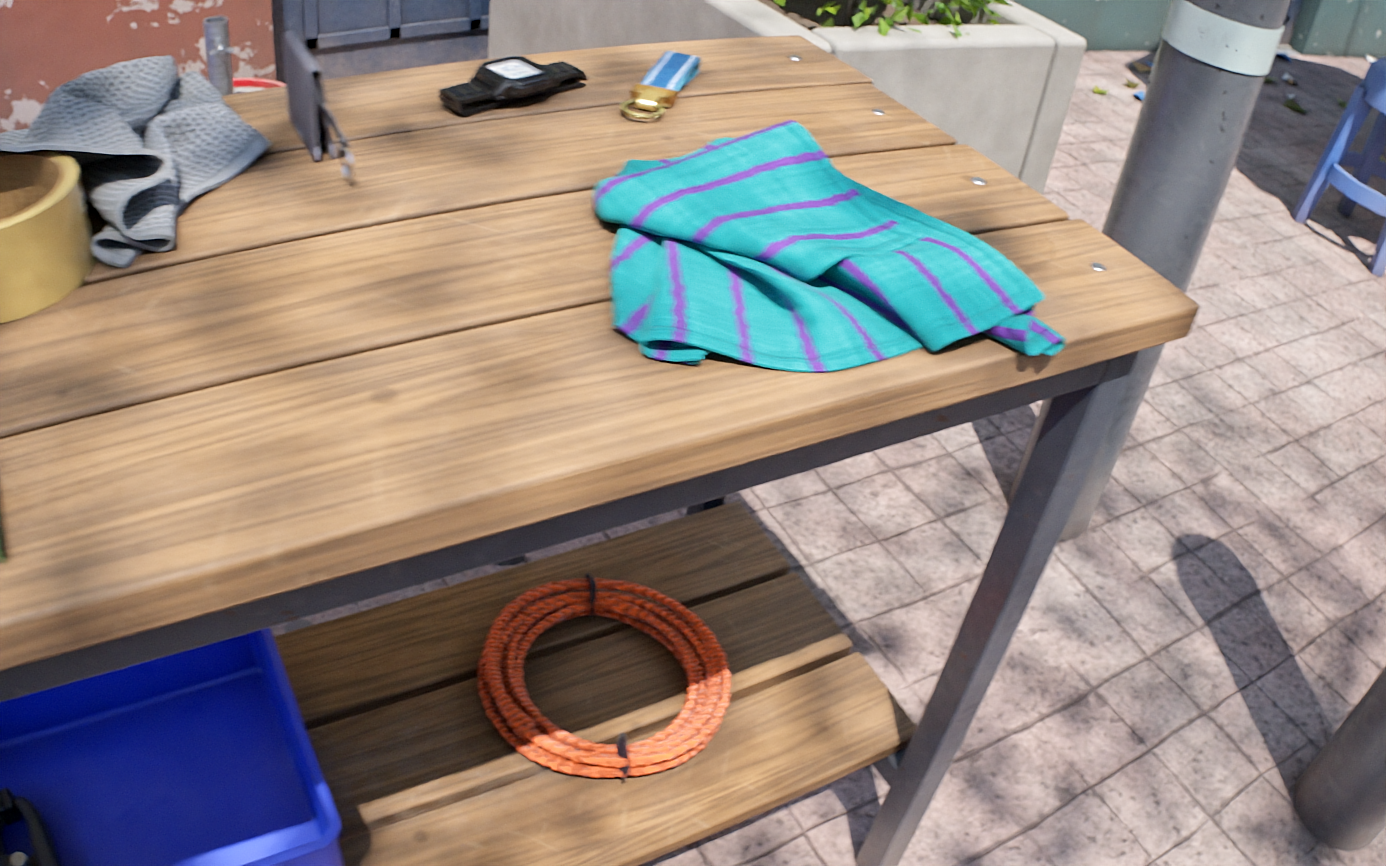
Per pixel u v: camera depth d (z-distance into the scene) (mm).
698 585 1014
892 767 903
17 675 344
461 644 924
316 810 742
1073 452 636
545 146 628
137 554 347
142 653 371
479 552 431
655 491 463
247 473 386
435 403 431
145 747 786
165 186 515
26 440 382
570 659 928
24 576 331
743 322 495
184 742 797
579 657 931
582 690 904
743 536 1073
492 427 424
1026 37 1443
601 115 674
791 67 789
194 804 756
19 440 381
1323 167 2311
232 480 382
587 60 752
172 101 595
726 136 669
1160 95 1038
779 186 561
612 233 555
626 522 466
